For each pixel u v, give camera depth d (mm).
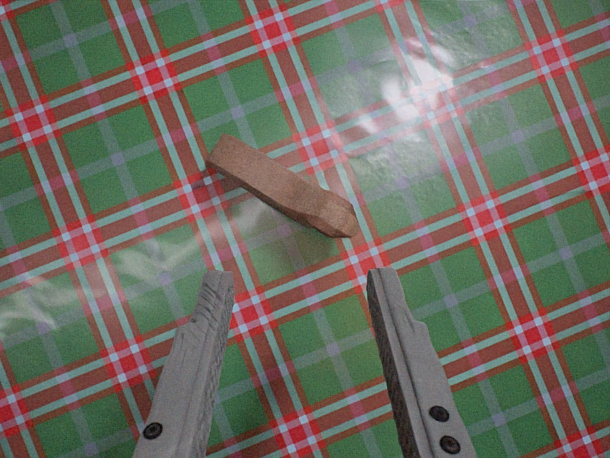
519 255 293
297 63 292
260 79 292
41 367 283
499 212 293
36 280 285
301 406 287
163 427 114
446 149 294
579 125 296
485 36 296
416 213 292
